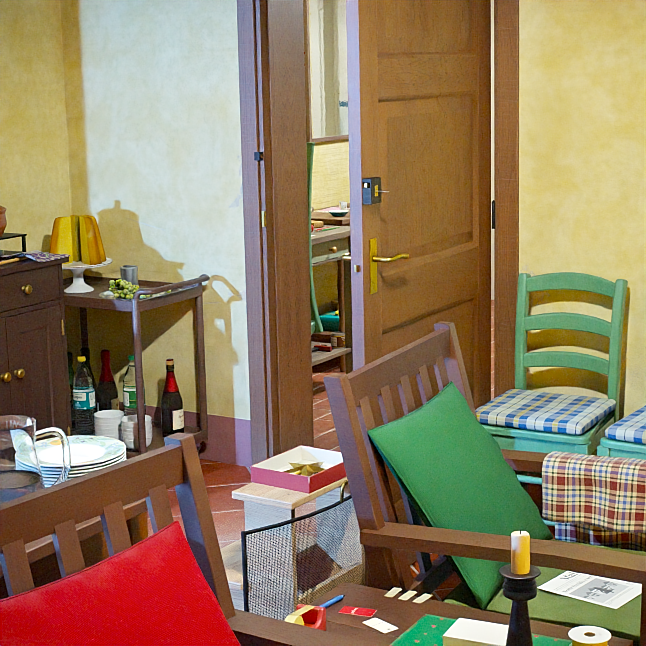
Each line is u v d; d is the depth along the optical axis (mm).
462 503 3050
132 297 5172
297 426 5503
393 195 4030
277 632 2412
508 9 4511
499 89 4578
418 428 3110
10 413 4895
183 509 2482
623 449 4042
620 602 2961
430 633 2663
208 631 2287
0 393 4844
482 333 4689
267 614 3554
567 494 3351
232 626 2447
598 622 2865
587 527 3444
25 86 5413
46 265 4965
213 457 5528
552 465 3362
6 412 4877
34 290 4950
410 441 3054
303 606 2672
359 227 3870
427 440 3097
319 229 6588
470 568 2974
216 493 5114
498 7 4529
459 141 4413
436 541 2851
